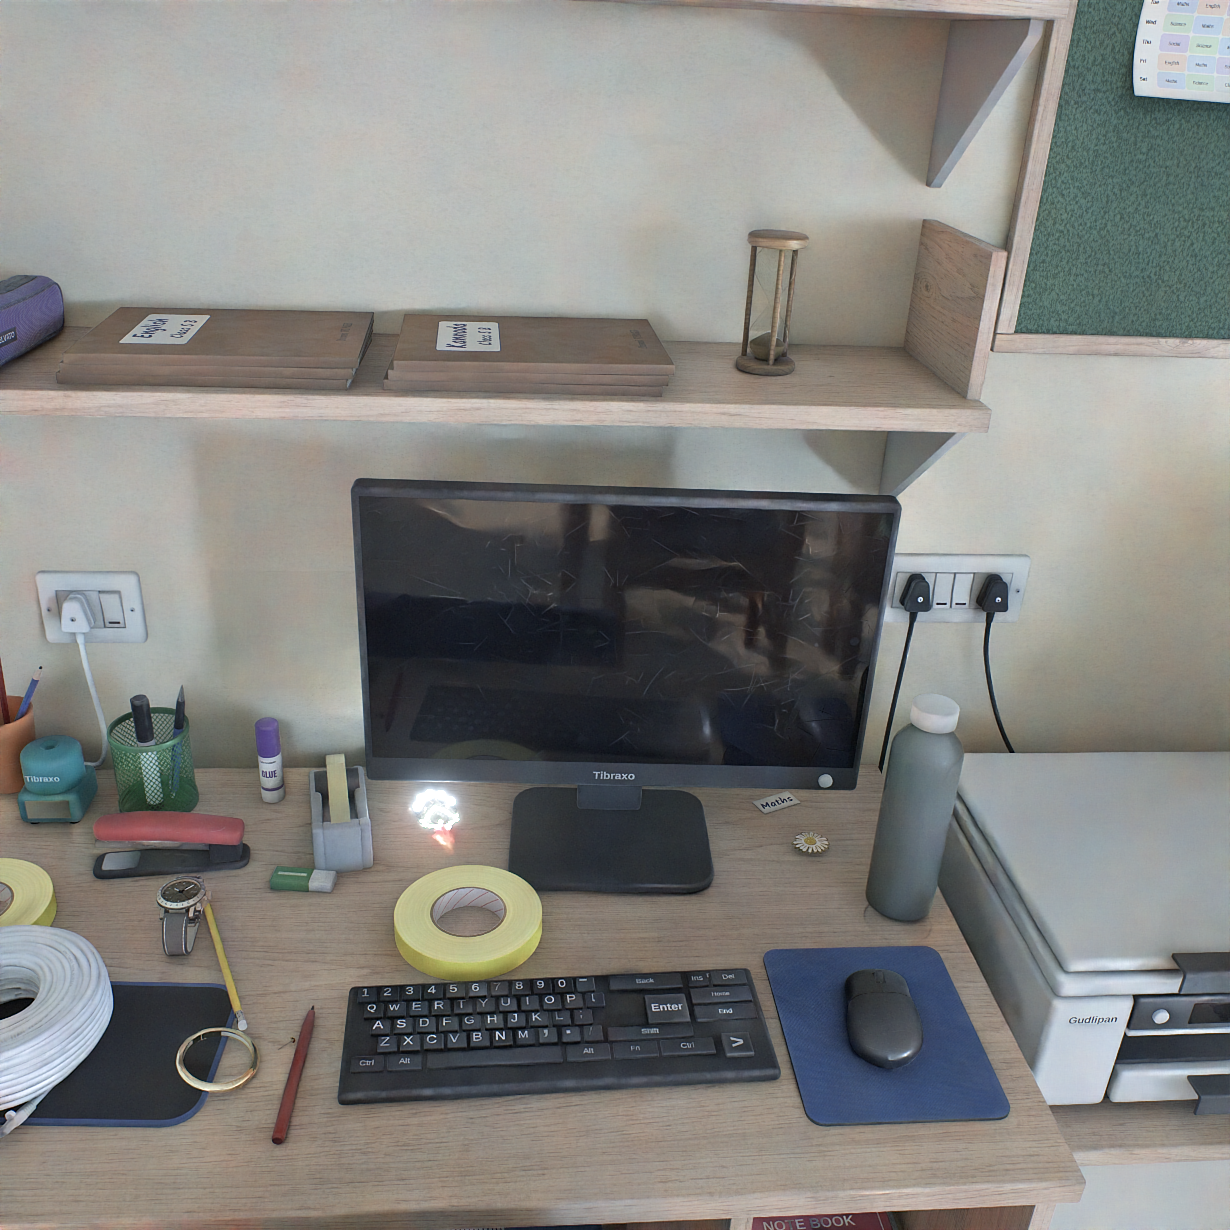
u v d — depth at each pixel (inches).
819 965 43.23
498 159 44.57
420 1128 36.26
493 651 44.37
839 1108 37.44
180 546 50.46
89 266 45.13
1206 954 41.26
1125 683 57.36
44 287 42.90
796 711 45.88
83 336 40.29
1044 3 35.28
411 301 46.66
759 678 45.18
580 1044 38.85
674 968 42.99
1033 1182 35.46
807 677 45.22
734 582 43.36
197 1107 36.41
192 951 42.67
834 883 47.74
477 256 46.09
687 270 46.96
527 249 46.12
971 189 46.41
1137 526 53.60
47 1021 36.46
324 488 49.81
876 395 41.88
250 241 45.19
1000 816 48.75
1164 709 58.23
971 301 41.43
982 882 47.93
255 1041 39.05
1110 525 53.47
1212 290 48.41
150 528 49.99
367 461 49.43
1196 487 52.96
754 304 47.77
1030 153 45.23
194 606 51.75
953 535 53.08
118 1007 39.92
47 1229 32.95
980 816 48.78
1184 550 54.34
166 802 50.45
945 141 44.02
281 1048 38.83
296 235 45.22
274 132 43.55
